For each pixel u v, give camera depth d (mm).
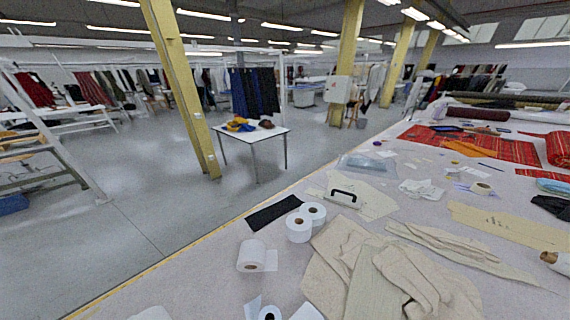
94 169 3063
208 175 2829
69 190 2543
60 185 2610
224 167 3045
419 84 5618
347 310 563
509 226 866
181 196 2381
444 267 693
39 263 1590
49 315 1252
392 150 1646
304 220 802
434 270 630
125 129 5041
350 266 675
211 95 5977
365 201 1041
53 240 1802
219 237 841
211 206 2200
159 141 4173
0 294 1375
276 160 3236
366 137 4166
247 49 3027
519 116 2423
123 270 1522
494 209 969
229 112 6675
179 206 2210
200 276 686
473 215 932
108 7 10145
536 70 9775
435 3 5347
